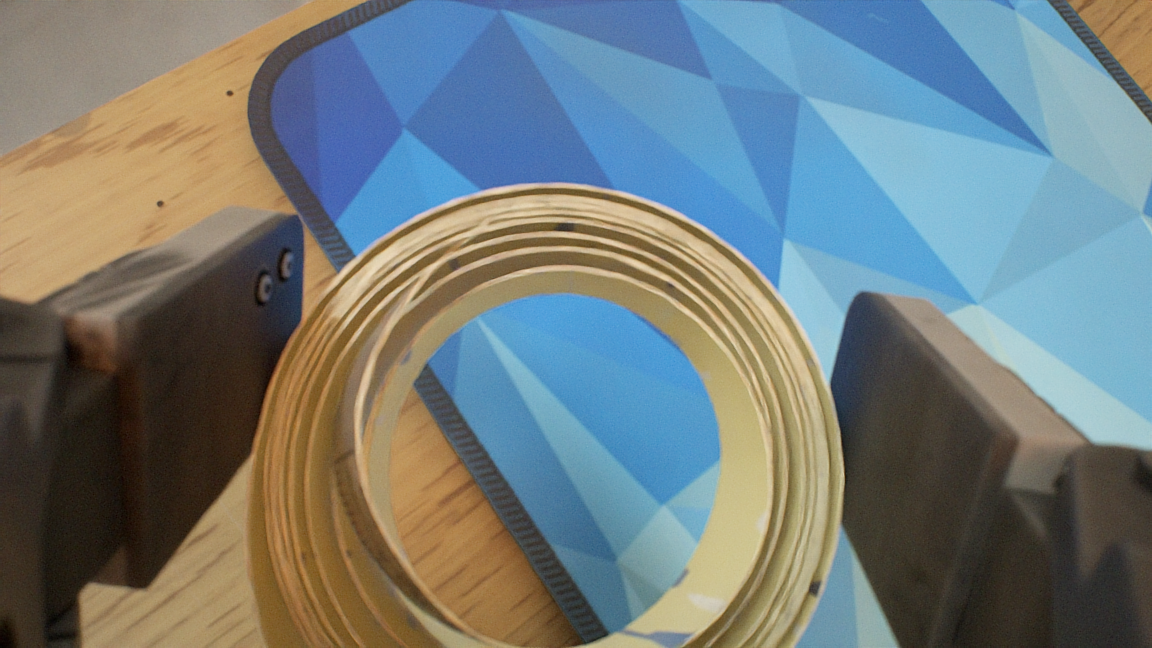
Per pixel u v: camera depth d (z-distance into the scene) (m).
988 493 0.064
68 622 0.059
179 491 0.072
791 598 0.090
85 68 1.112
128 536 0.067
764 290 0.096
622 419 0.165
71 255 0.160
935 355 0.077
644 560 0.159
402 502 0.158
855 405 0.092
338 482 0.085
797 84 0.194
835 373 0.100
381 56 0.178
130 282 0.068
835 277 0.182
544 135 0.179
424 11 0.183
